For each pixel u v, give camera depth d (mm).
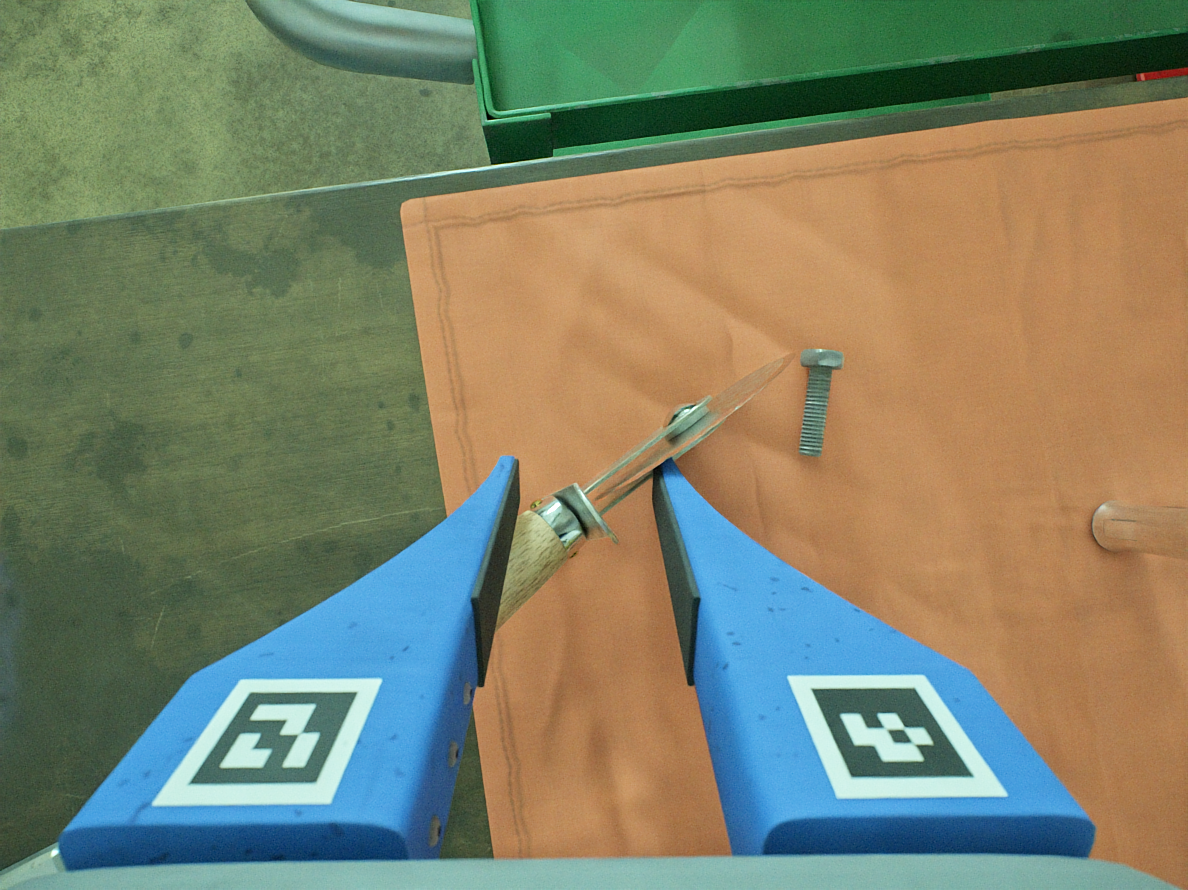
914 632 221
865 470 222
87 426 209
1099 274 229
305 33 248
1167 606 226
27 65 1073
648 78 306
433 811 77
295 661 86
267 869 56
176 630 208
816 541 220
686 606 110
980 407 225
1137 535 207
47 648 206
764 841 66
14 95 1070
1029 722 221
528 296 218
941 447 224
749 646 90
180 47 1088
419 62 268
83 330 210
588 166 222
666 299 220
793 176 225
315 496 212
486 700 212
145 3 1088
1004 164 228
